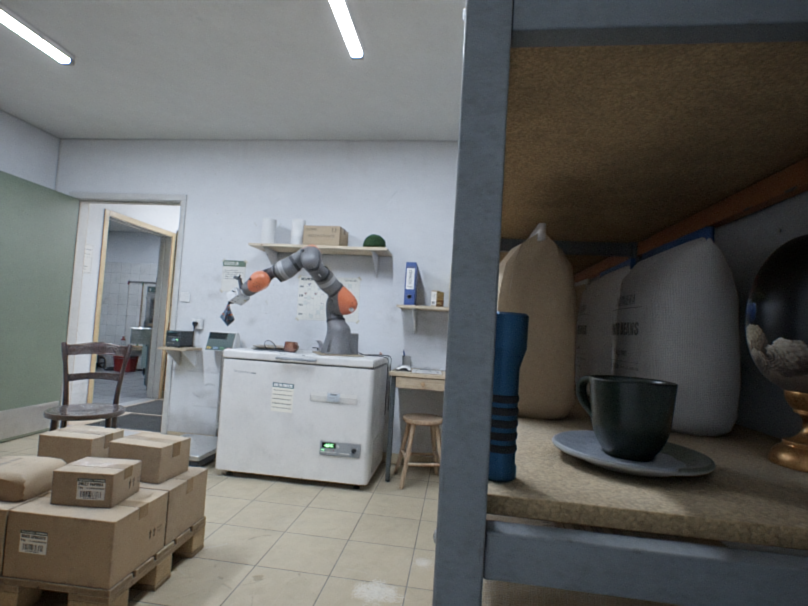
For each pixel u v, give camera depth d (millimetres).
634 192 811
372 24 2273
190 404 3762
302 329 3671
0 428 3399
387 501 2736
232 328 3750
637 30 341
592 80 471
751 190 736
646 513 346
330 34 2372
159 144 3932
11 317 3436
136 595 1675
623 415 450
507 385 396
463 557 326
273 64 2681
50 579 1489
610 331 950
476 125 342
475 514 327
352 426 2886
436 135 3514
